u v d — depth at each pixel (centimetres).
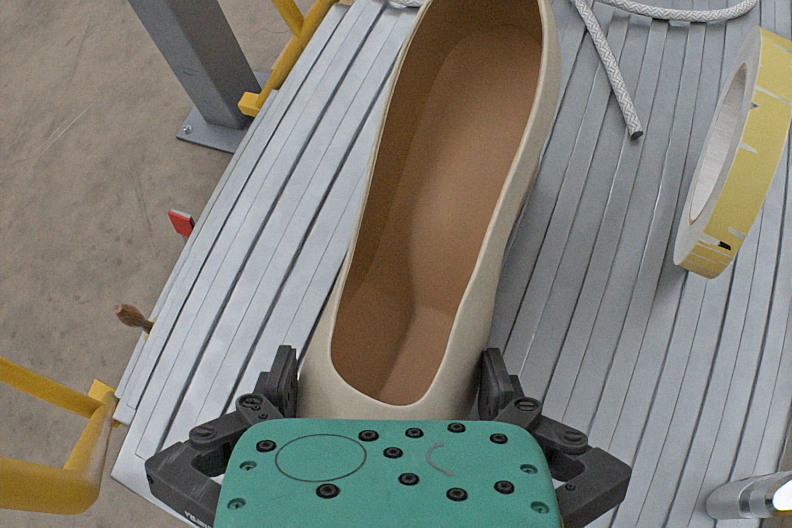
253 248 34.0
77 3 152.8
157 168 125.2
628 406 28.4
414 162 28.4
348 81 37.2
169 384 31.4
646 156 33.0
